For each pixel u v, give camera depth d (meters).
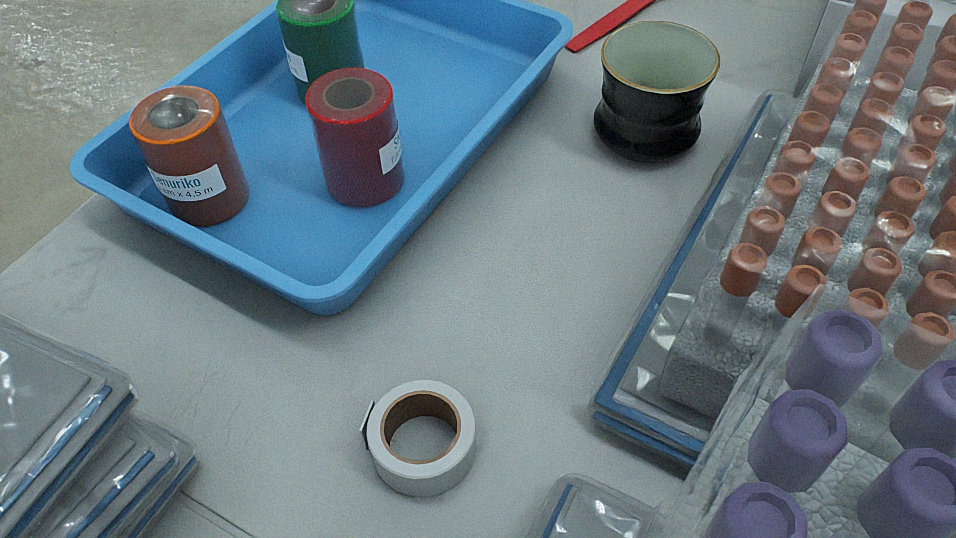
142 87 1.787
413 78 0.602
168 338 0.460
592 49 0.626
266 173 0.540
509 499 0.394
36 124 1.714
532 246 0.498
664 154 0.527
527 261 0.491
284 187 0.531
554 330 0.458
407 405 0.411
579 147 0.555
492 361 0.445
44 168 1.626
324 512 0.392
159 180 0.480
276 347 0.455
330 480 0.403
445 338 0.456
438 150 0.550
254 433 0.421
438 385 0.408
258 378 0.442
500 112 0.512
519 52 0.611
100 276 0.491
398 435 0.418
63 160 1.640
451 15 0.626
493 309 0.468
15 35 1.926
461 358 0.447
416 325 0.462
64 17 1.970
